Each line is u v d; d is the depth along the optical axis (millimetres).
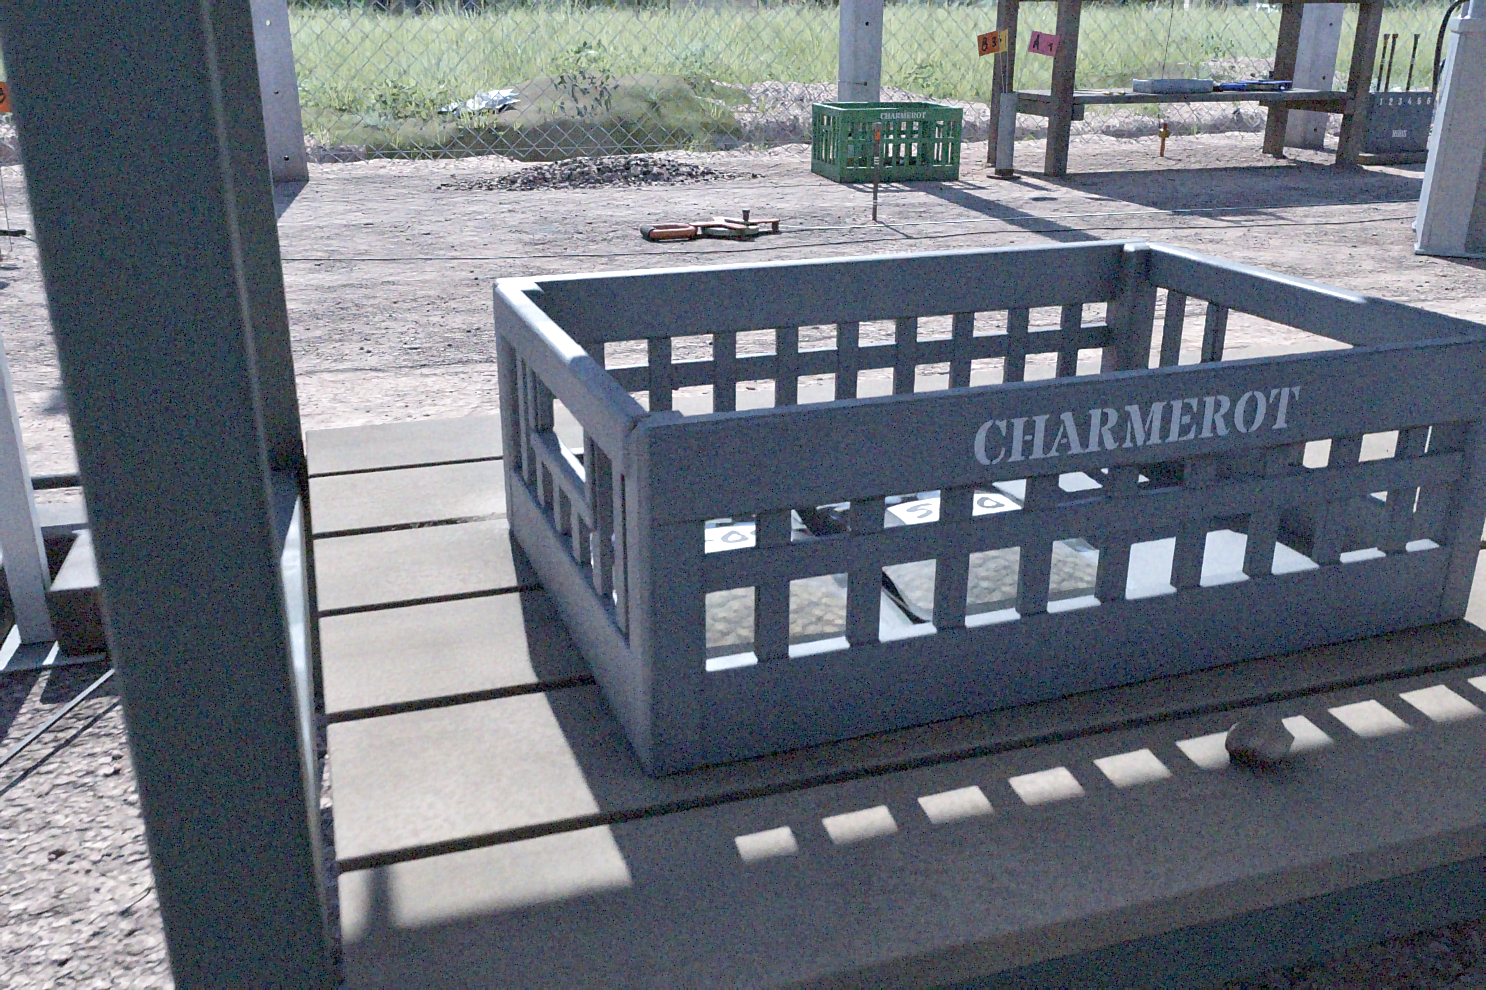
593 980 424
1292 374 578
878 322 2261
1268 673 624
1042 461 546
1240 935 488
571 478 615
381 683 609
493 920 452
